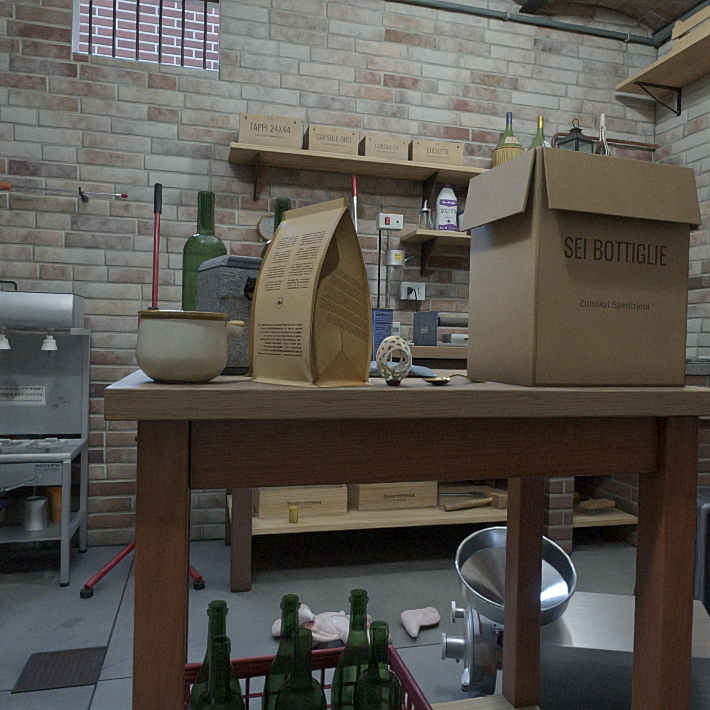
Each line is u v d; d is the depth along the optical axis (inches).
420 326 107.36
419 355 91.52
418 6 116.34
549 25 122.09
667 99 126.87
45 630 74.17
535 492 48.04
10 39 99.00
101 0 172.91
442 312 119.04
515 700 48.01
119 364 104.33
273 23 109.63
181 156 106.16
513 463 31.31
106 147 103.01
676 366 33.94
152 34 176.53
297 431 28.45
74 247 102.16
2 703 59.33
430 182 113.03
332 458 28.90
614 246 32.41
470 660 56.28
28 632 73.57
